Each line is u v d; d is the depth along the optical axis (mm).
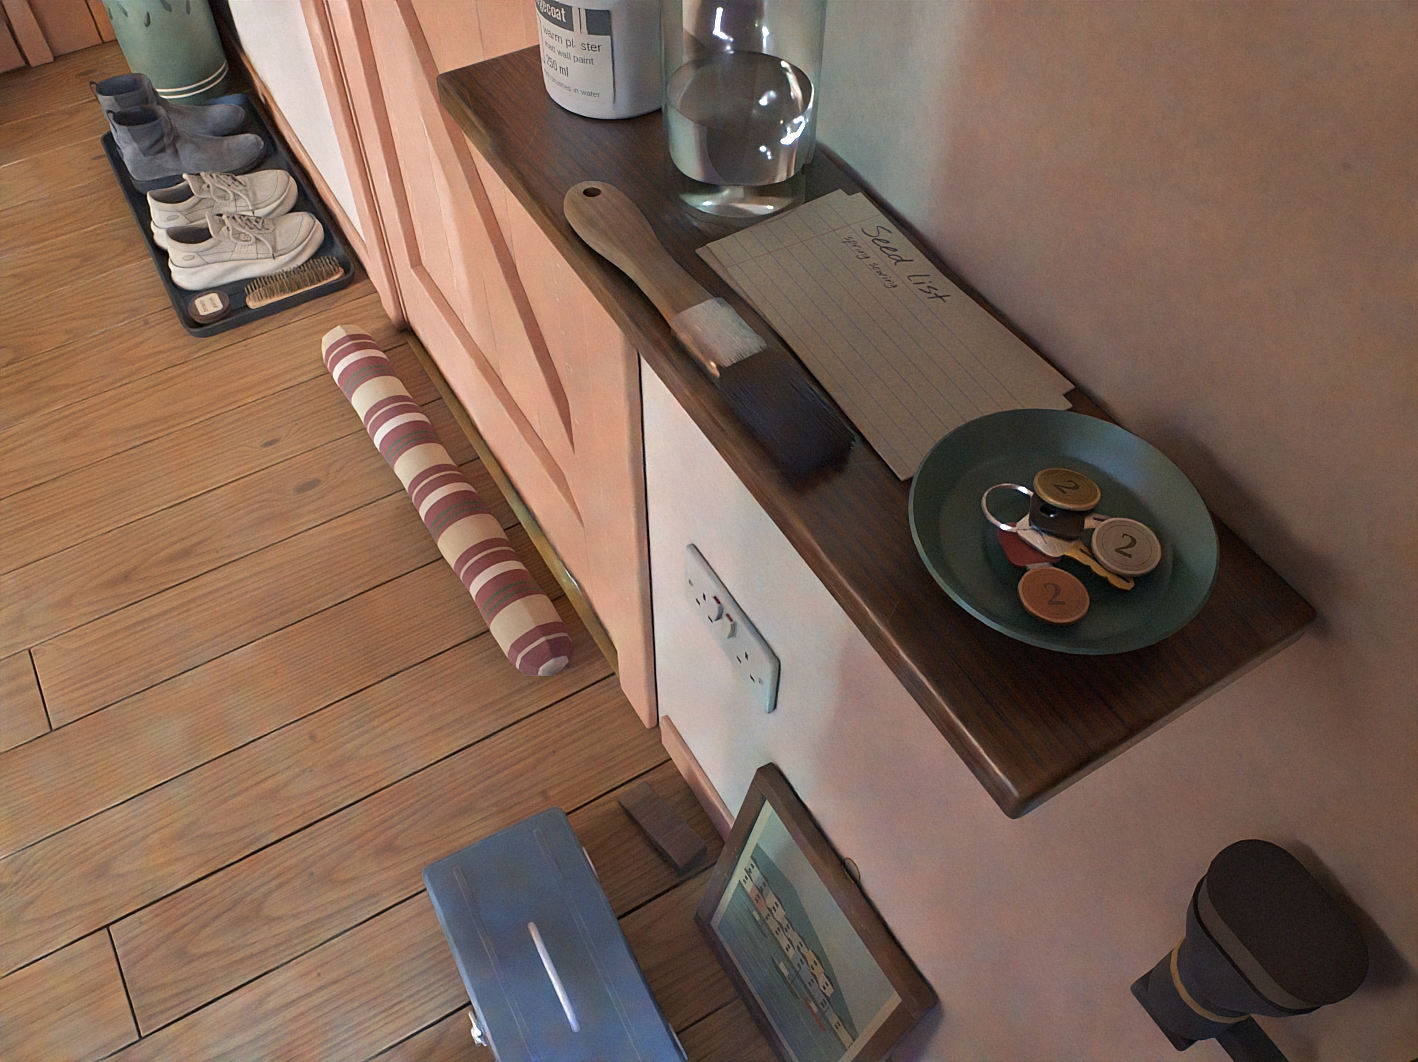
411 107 1427
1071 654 418
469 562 1606
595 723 1531
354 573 1673
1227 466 446
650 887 1397
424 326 1848
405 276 1815
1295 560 435
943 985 977
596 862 1415
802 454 459
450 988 1321
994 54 464
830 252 548
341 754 1498
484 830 1439
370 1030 1292
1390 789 438
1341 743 452
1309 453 408
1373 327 364
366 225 1822
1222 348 424
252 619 1623
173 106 2239
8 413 1857
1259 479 434
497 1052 1183
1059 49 433
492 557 1606
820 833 1091
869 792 942
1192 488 433
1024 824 723
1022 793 386
